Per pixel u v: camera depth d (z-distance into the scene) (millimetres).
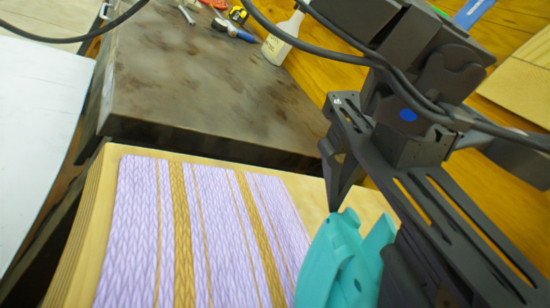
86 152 499
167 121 433
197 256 289
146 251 271
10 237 330
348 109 286
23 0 2196
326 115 304
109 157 328
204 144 468
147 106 439
